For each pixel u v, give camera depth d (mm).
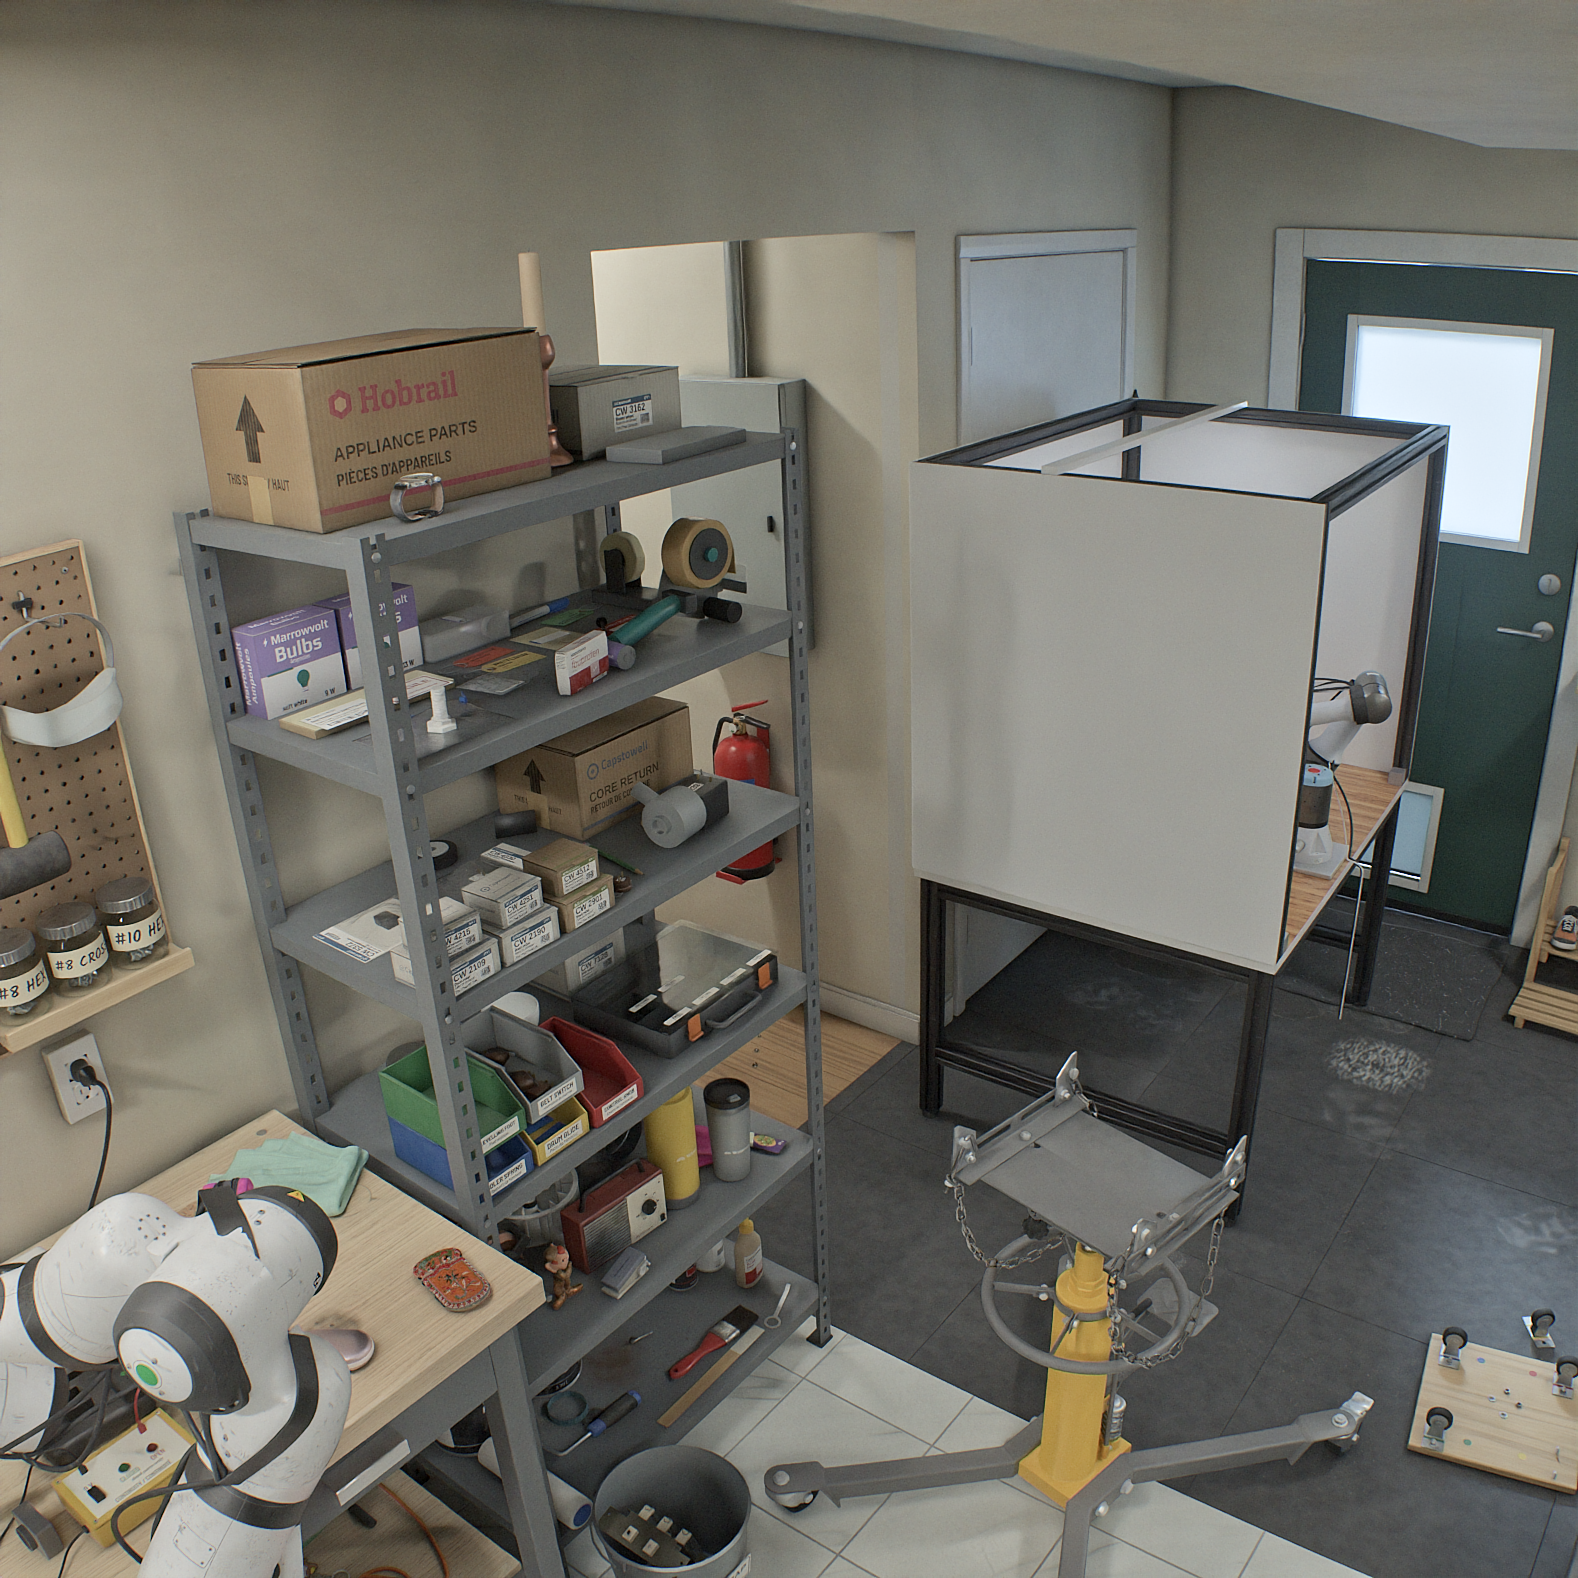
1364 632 3460
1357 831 3229
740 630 2083
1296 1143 3248
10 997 1575
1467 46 551
